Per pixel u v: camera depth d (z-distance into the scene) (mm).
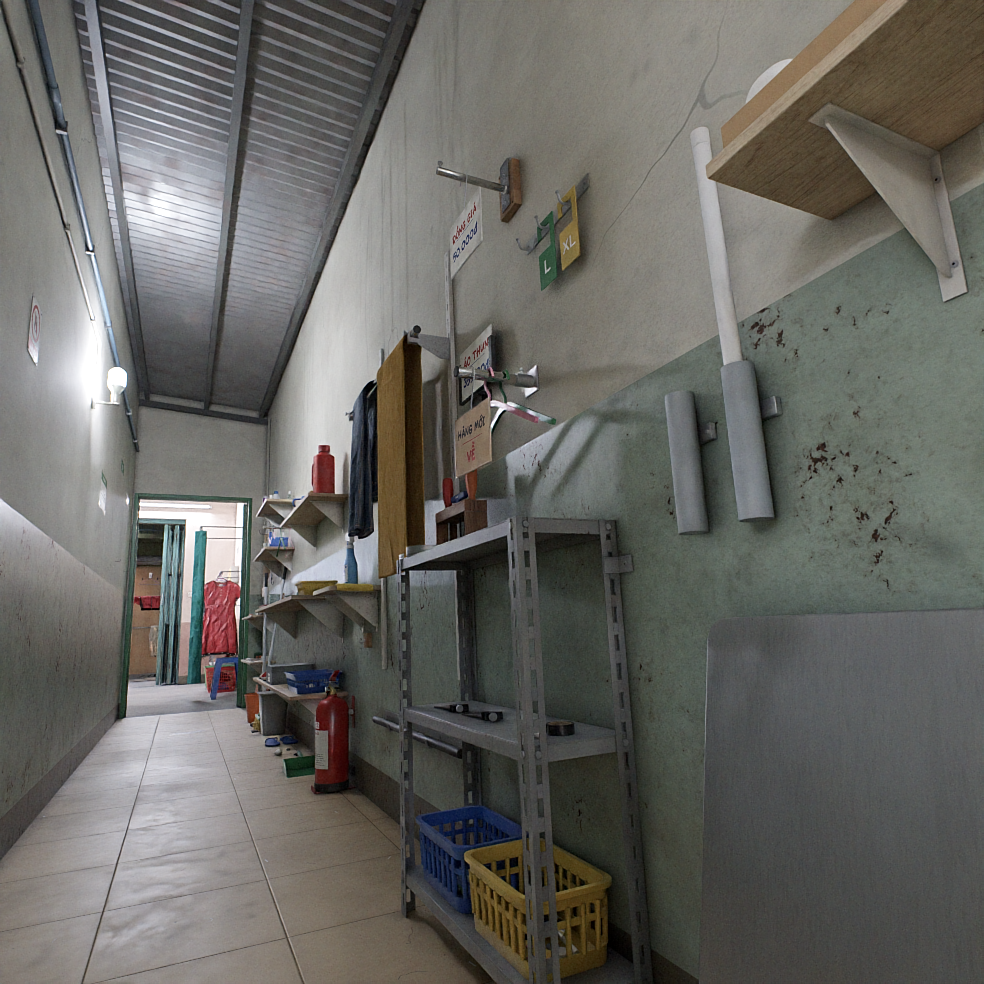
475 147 1911
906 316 725
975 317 660
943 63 587
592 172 1327
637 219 1182
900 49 570
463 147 2001
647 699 1095
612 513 1210
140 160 3322
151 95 2906
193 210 3697
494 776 1607
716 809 799
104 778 3264
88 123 2943
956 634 594
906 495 715
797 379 852
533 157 1569
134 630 11553
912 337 717
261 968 1325
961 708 577
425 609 2122
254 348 5399
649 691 1092
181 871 1902
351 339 3329
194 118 3034
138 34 2615
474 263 1877
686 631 1018
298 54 2703
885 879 604
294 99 2922
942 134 675
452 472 1922
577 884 1208
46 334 2333
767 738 754
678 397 993
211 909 1625
